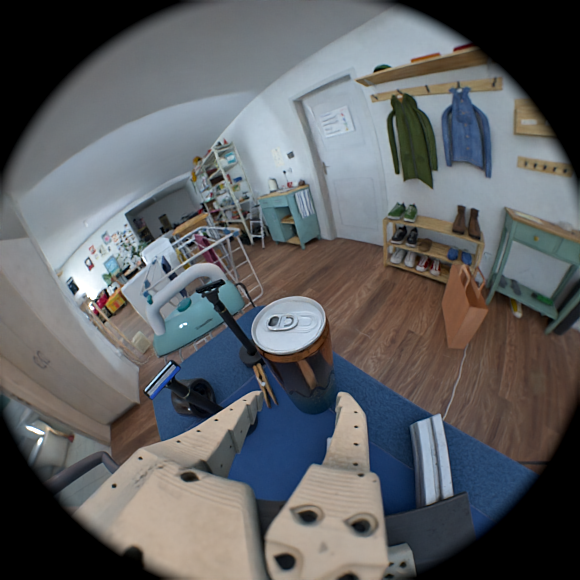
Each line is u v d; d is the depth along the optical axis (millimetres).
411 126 716
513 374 413
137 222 4621
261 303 1833
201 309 364
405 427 134
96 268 3504
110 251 3729
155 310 312
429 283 1310
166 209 6087
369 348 1092
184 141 2082
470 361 688
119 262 4065
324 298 1610
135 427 929
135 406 1126
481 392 508
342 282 1705
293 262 2305
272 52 555
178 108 1011
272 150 2122
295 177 2213
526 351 416
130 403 1060
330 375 141
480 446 63
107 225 3378
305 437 165
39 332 378
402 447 118
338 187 1940
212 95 1063
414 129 722
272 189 2418
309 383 125
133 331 2314
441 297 1151
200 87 810
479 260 807
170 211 6239
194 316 360
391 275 1558
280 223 2499
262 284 2114
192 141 2274
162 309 2150
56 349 503
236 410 67
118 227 3680
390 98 677
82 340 827
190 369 296
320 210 2301
